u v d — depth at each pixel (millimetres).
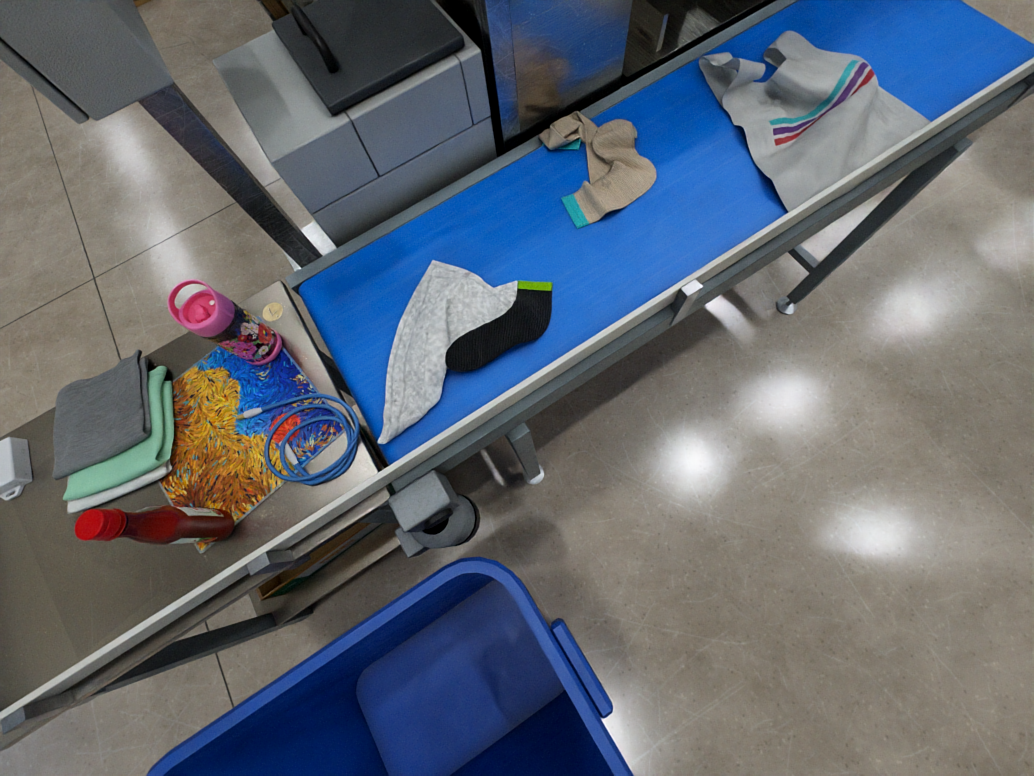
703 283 762
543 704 1228
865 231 1146
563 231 815
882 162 754
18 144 2173
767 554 1315
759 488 1377
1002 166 1676
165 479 723
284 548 650
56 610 671
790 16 945
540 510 1409
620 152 846
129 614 661
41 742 1312
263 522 689
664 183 831
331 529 677
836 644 1228
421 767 1204
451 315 758
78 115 512
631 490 1406
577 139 875
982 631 1210
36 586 686
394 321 783
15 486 733
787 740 1168
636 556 1343
